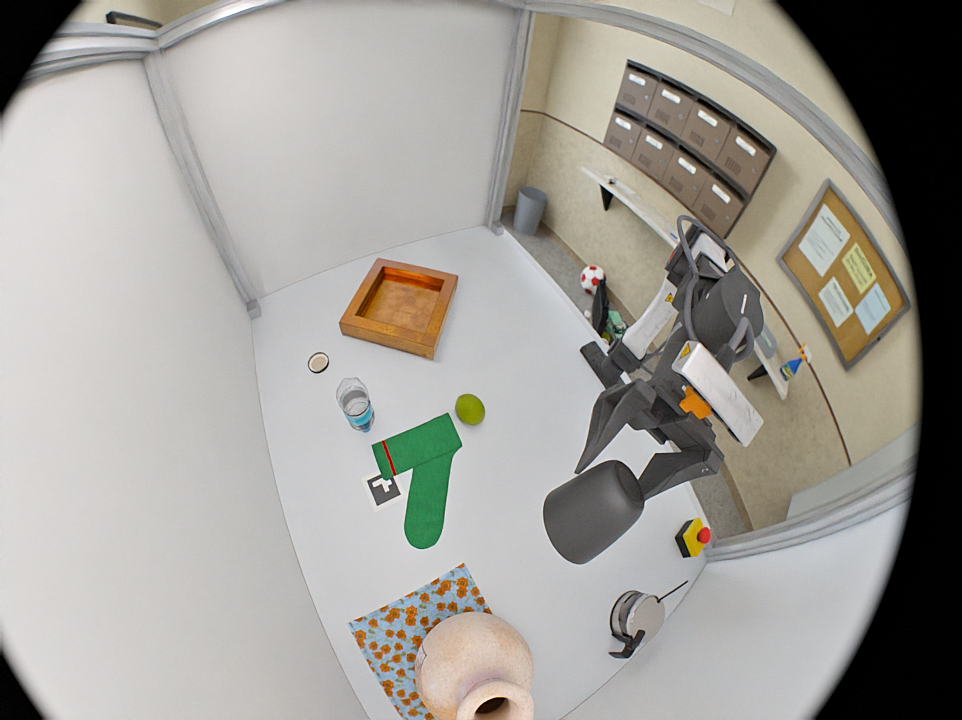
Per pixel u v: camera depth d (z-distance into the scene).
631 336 0.546
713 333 0.168
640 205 1.304
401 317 0.742
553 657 0.402
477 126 0.669
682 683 0.211
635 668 0.337
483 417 0.607
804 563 0.152
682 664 0.250
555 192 2.079
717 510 1.226
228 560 0.277
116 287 0.193
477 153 0.749
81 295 0.134
